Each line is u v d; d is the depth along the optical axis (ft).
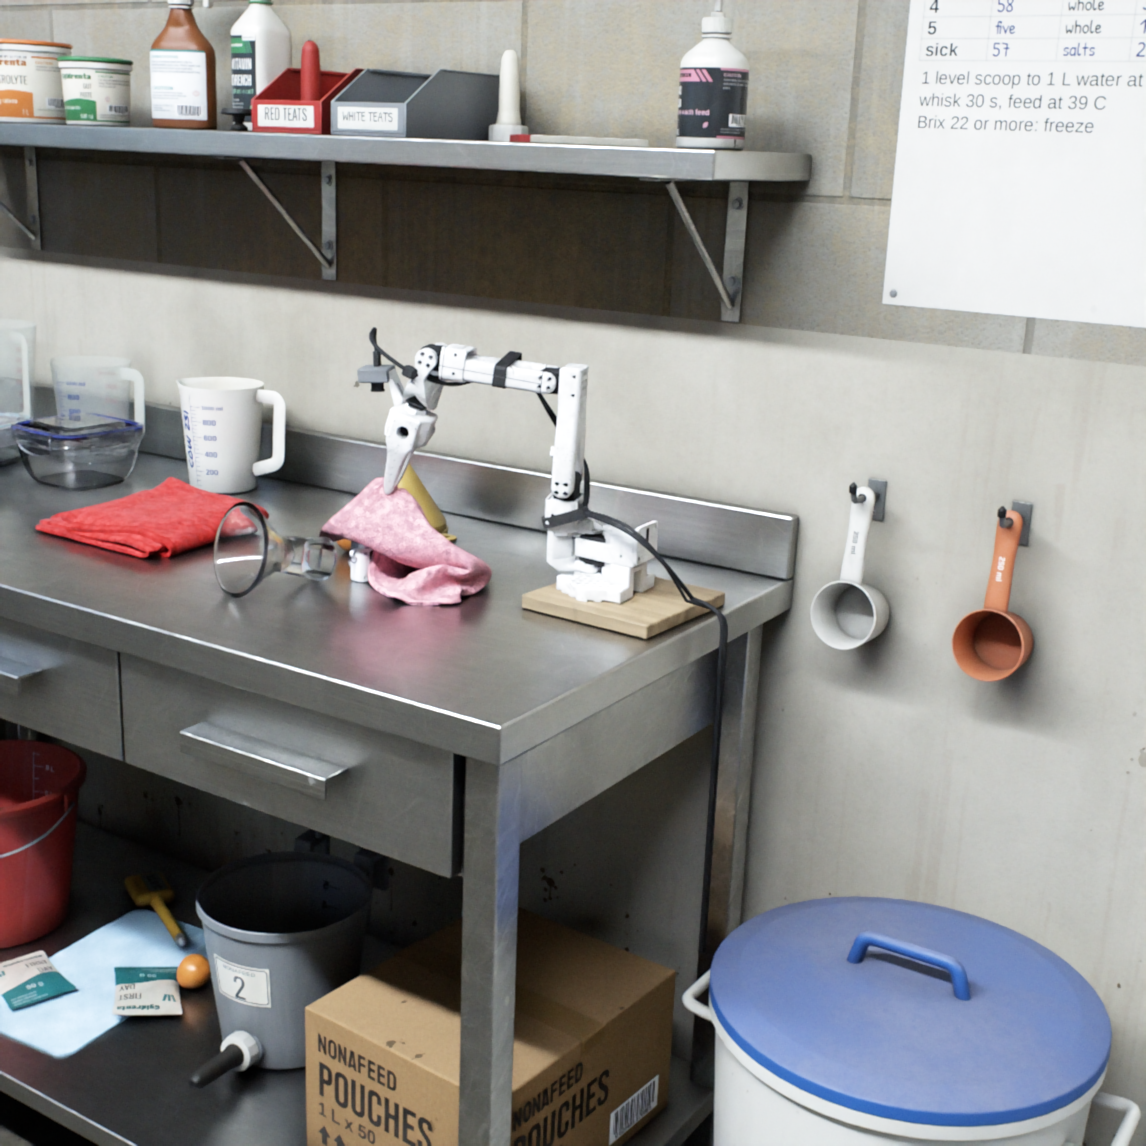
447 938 6.358
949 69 5.235
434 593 5.492
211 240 7.335
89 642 5.281
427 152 5.562
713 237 5.865
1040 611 5.469
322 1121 5.897
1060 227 5.144
